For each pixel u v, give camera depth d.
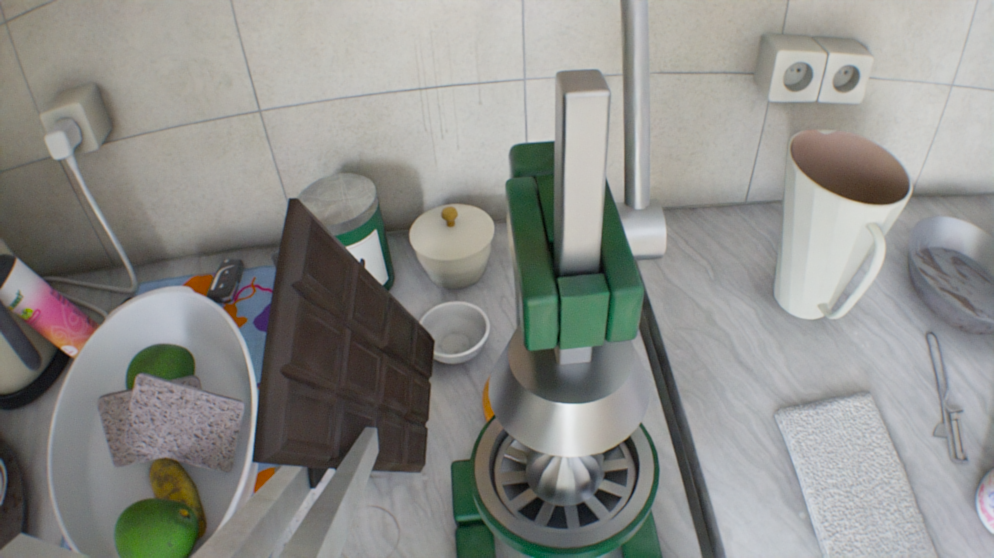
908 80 0.701
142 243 0.756
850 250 0.577
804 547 0.501
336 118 0.673
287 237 0.165
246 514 0.152
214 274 0.756
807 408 0.591
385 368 0.244
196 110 0.633
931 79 0.699
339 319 0.199
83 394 0.572
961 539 0.483
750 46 0.659
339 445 0.195
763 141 0.760
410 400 0.282
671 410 0.658
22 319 0.584
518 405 0.291
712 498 0.542
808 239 0.595
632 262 0.251
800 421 0.581
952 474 0.534
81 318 0.614
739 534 0.516
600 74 0.200
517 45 0.637
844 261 0.593
